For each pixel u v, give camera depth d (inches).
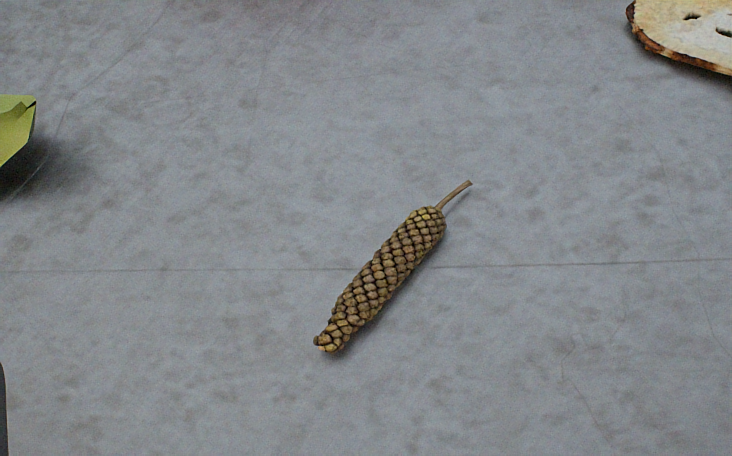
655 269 8.15
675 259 8.17
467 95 8.92
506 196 8.51
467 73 9.01
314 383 8.00
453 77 9.00
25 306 8.46
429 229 8.22
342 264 8.38
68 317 8.39
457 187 8.46
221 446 7.86
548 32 9.11
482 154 8.68
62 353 8.27
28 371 8.23
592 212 8.39
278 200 8.66
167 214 8.69
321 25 9.33
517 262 8.27
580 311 8.06
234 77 9.18
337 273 8.36
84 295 8.45
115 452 7.90
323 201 8.62
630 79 8.86
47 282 8.53
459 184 8.58
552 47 9.04
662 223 8.30
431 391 7.90
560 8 9.20
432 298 8.21
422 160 8.70
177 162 8.88
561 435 7.68
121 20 9.54
